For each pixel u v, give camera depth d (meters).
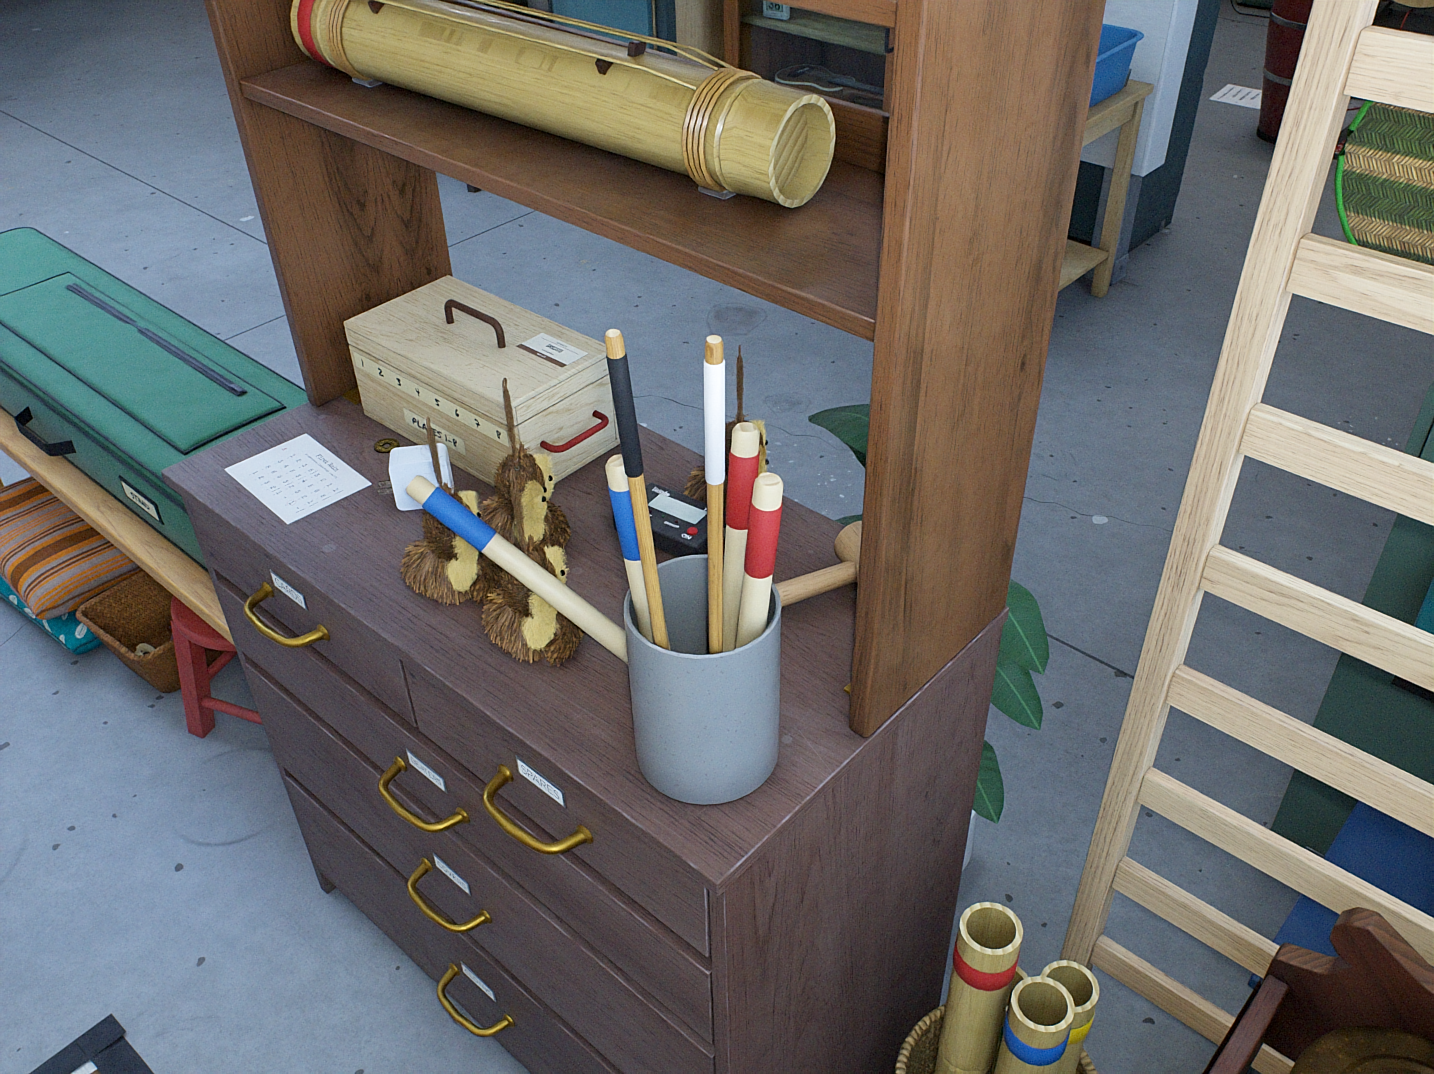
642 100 1.002
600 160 1.088
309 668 1.429
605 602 1.228
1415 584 1.590
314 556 1.293
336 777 1.566
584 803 1.085
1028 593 1.427
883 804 1.180
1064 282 3.203
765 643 0.940
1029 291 0.958
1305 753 1.177
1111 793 1.368
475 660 1.165
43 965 1.821
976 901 1.883
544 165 1.081
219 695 2.258
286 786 1.766
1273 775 2.070
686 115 0.973
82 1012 1.760
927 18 0.708
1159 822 1.996
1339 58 0.865
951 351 0.899
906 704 1.112
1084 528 2.609
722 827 1.005
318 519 1.344
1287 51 4.108
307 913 1.885
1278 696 2.214
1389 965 1.120
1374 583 1.628
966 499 1.029
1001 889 1.900
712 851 0.987
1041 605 2.418
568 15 3.501
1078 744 2.131
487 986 1.550
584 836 1.107
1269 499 2.680
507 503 1.235
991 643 1.226
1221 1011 1.448
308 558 1.291
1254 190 4.001
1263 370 1.029
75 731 2.193
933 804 1.293
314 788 1.662
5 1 6.076
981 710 1.287
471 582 1.226
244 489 1.391
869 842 1.193
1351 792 1.163
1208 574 1.155
